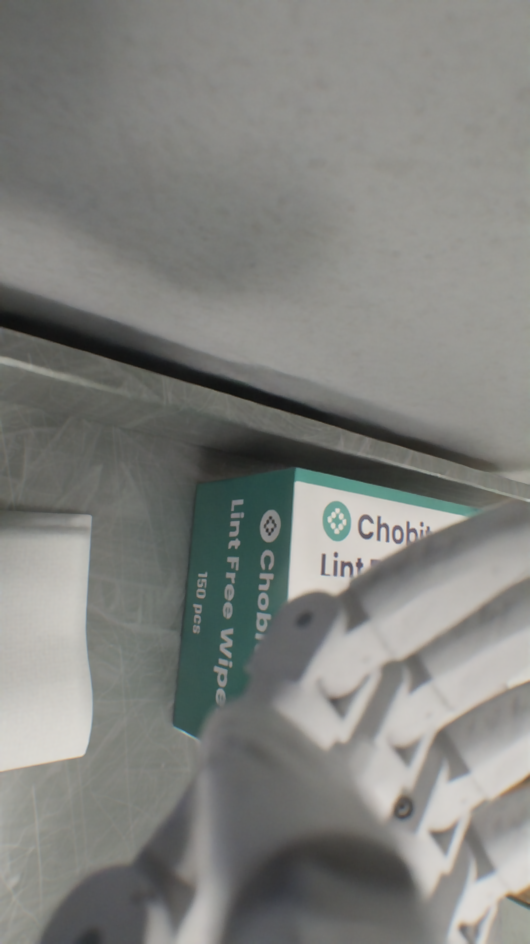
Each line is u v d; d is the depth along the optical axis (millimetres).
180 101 137
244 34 118
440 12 111
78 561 273
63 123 146
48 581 264
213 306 241
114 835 274
